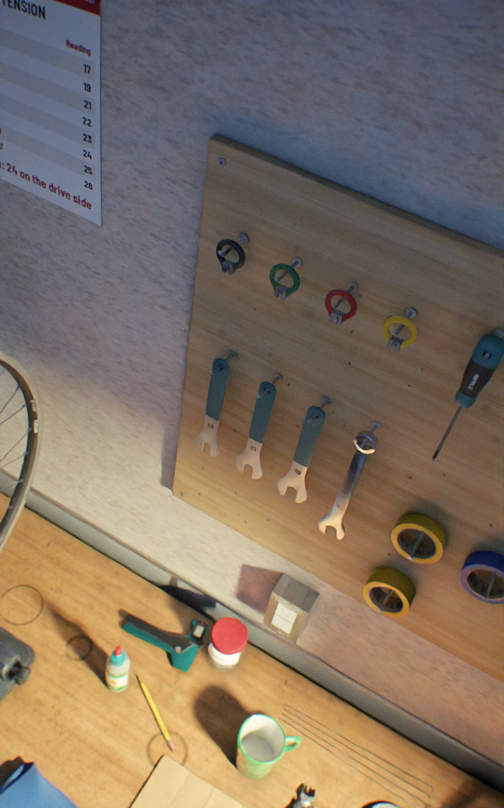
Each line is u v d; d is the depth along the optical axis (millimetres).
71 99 881
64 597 1471
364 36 669
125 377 1167
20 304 1190
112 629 1440
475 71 639
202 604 1501
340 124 732
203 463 1174
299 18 688
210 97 787
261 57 731
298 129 758
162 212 919
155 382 1136
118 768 1272
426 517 984
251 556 1300
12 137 969
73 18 810
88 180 947
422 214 746
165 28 764
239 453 1111
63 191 982
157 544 1448
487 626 1063
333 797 1285
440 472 926
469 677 1190
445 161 702
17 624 1422
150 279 1002
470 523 954
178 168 865
